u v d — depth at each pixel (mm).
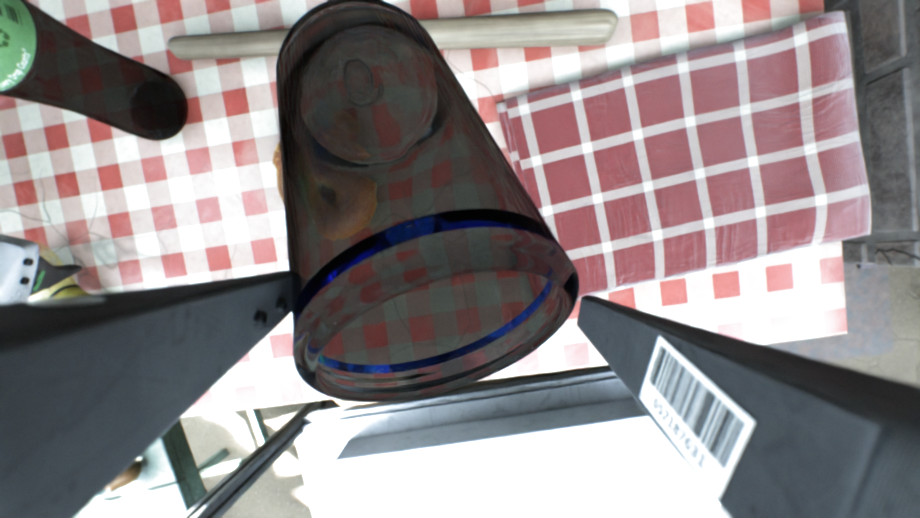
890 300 1048
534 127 334
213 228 367
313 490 1037
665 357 65
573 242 340
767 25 323
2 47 217
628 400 953
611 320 87
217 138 359
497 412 987
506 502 902
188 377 57
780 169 327
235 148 359
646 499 881
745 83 321
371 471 914
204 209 366
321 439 1022
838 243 335
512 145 339
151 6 351
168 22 351
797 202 324
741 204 332
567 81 336
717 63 320
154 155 364
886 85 550
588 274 343
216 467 1063
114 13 354
